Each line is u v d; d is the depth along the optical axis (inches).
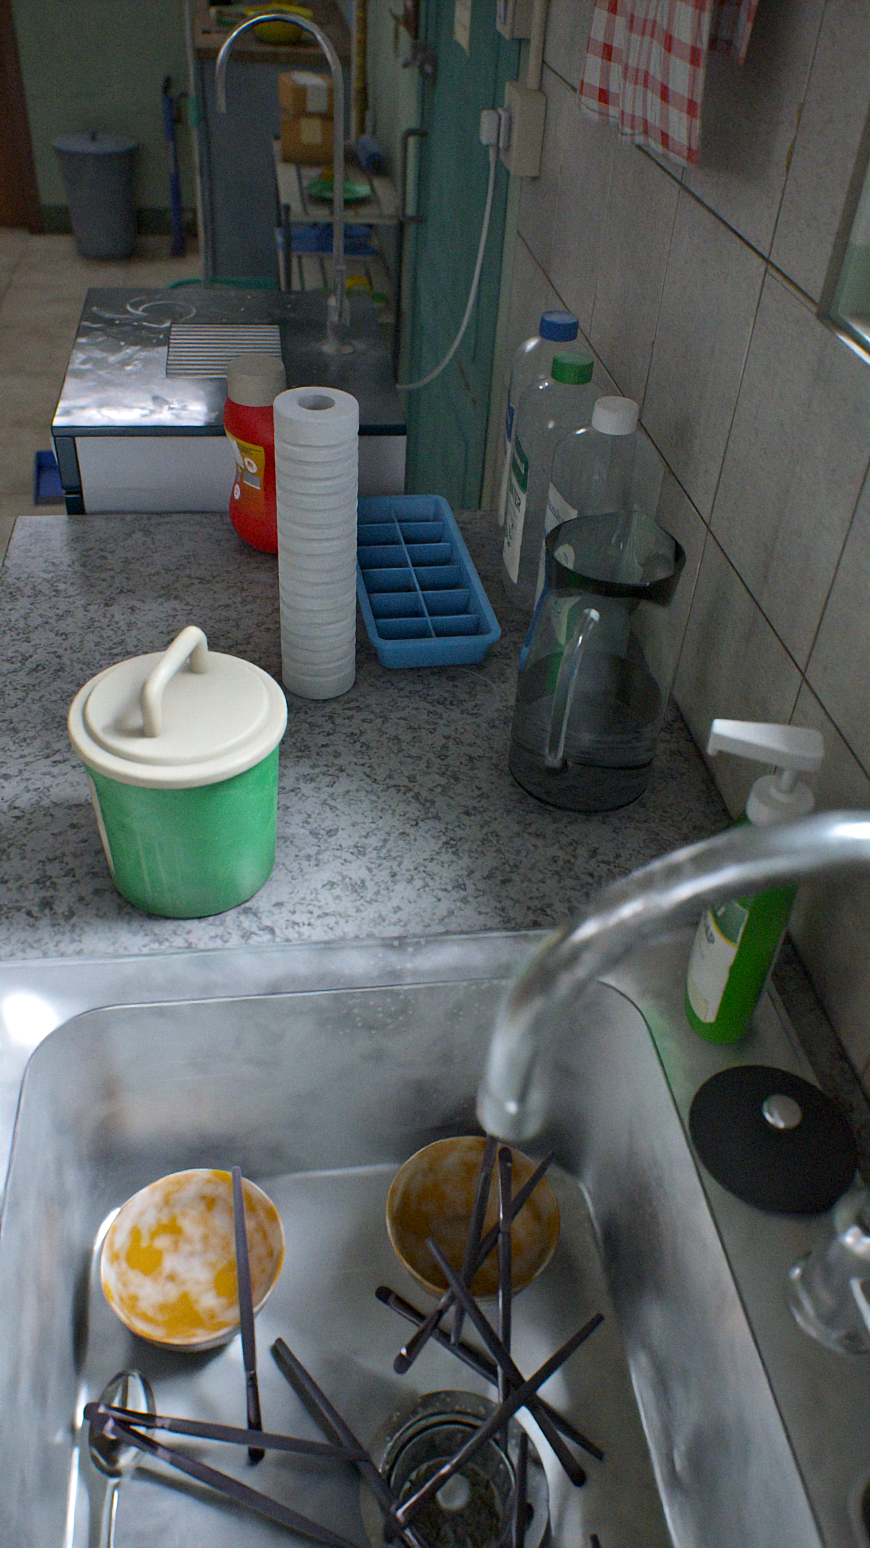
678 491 38.66
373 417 48.79
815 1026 29.51
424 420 99.83
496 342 68.16
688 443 37.60
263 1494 26.76
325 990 29.36
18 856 32.52
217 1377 29.10
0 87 173.52
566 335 42.27
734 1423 23.95
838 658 28.35
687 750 37.91
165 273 172.78
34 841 33.00
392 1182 31.07
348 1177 33.48
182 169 180.74
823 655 29.10
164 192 182.42
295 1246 31.83
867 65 25.87
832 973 29.35
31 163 177.01
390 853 33.45
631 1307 29.96
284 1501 27.09
